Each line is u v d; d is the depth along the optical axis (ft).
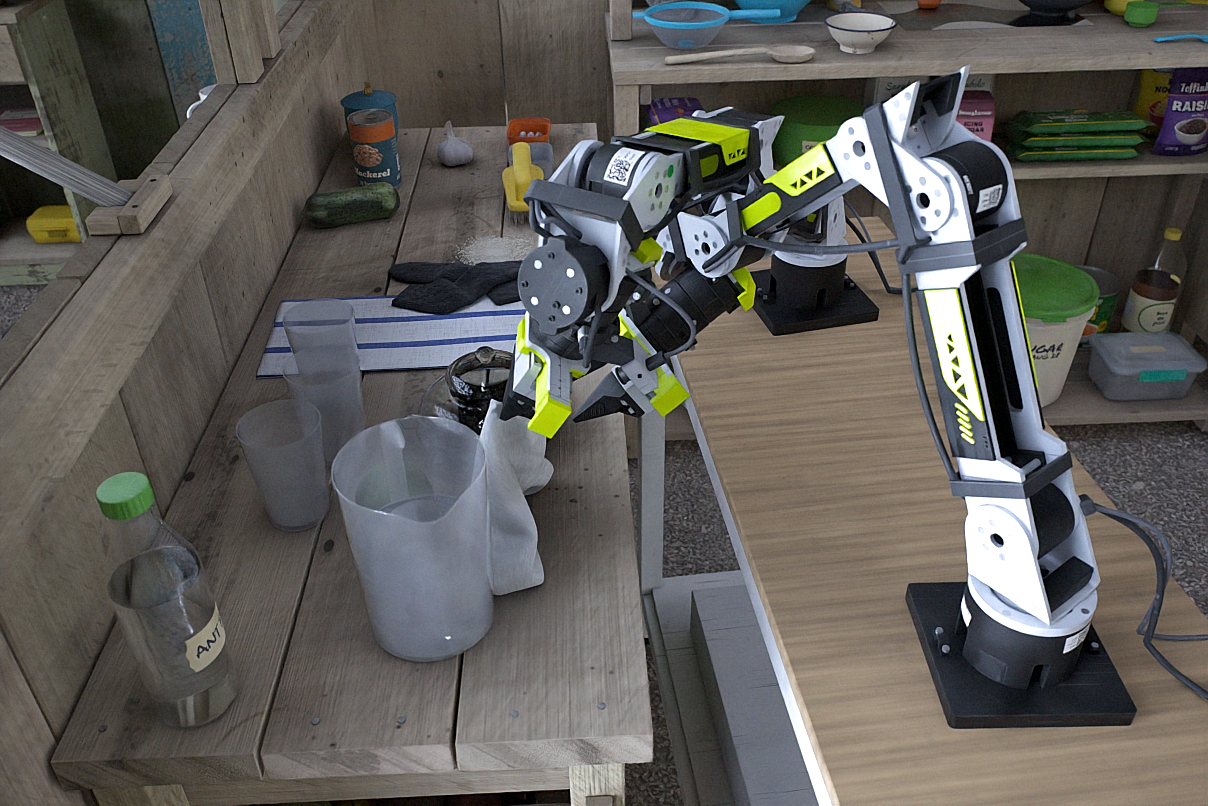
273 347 4.214
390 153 5.436
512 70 7.803
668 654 5.774
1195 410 7.959
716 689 5.217
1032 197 8.567
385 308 4.469
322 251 4.953
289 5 5.395
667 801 5.573
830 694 2.716
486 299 4.519
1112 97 8.110
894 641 2.861
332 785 3.086
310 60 5.175
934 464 3.498
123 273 2.959
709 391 3.881
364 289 4.635
